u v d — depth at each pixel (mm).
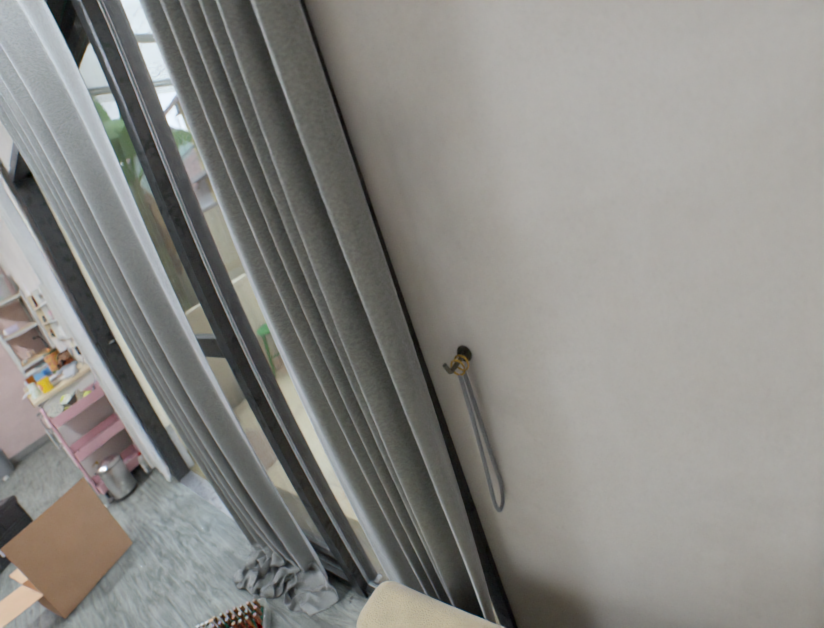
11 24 965
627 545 683
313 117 532
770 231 380
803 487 467
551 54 428
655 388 531
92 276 1420
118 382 2595
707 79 357
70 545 2011
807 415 430
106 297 1456
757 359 439
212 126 642
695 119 378
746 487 512
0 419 4346
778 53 319
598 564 746
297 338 858
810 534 487
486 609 846
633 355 530
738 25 326
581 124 445
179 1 581
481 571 839
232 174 672
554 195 499
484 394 711
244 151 628
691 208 417
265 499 1567
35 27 931
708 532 577
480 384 706
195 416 1484
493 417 724
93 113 980
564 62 425
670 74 373
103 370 2426
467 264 615
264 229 714
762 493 502
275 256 731
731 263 415
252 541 1887
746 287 416
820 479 451
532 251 549
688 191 412
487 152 522
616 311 519
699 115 375
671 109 387
